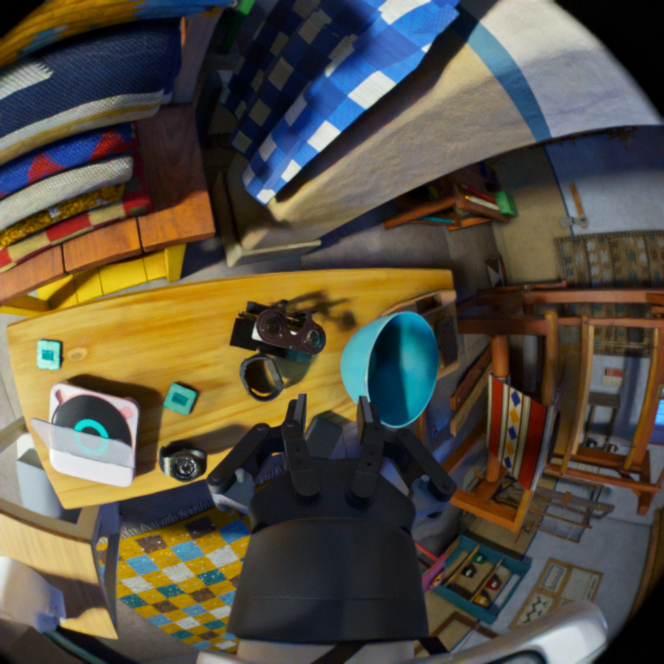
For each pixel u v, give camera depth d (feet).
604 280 3.827
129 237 1.039
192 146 1.129
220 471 0.407
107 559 1.494
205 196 1.207
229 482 0.395
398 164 1.145
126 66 0.211
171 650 2.307
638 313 2.825
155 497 2.578
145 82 0.274
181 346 1.092
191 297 1.103
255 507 0.347
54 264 0.849
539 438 2.320
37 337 0.748
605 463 2.307
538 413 2.337
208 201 1.218
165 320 1.052
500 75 0.320
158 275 2.262
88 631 0.601
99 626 0.674
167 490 2.659
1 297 0.688
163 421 1.058
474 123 0.669
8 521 0.537
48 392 0.780
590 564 2.402
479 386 5.023
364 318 1.593
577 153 2.930
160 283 2.585
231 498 0.379
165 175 1.084
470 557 5.827
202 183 1.190
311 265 3.499
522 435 2.711
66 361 0.829
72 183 0.471
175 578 2.587
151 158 1.028
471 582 5.250
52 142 0.317
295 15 0.496
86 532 0.883
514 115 0.524
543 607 2.440
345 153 1.018
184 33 0.859
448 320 1.989
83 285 1.888
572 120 0.356
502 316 2.705
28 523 0.634
